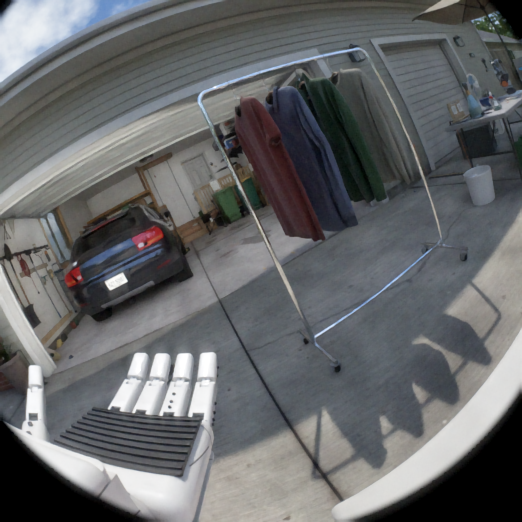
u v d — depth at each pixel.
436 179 3.407
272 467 0.824
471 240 1.659
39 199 3.700
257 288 2.975
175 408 0.158
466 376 0.769
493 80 4.670
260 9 3.161
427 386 0.866
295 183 1.218
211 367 0.206
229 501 0.676
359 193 1.440
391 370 1.088
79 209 8.741
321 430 0.941
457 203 2.355
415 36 3.862
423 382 0.901
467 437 0.140
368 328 1.499
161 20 2.539
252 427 1.122
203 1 2.571
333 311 1.878
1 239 3.494
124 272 3.682
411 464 0.154
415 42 4.013
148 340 2.778
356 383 1.131
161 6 2.412
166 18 2.546
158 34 2.800
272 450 0.926
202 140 10.737
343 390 1.128
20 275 3.701
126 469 0.079
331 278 2.390
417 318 1.328
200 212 10.050
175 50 2.967
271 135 1.150
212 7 2.712
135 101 2.883
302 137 1.346
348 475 0.643
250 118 1.260
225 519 0.574
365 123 1.457
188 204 10.867
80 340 3.711
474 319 1.026
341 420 0.949
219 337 2.255
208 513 0.618
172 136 4.728
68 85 2.652
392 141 1.291
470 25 4.587
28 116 2.530
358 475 0.622
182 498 0.067
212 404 0.167
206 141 10.990
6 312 2.443
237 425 1.170
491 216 1.737
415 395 0.862
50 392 2.113
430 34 3.990
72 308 5.163
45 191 3.582
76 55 2.265
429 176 3.679
